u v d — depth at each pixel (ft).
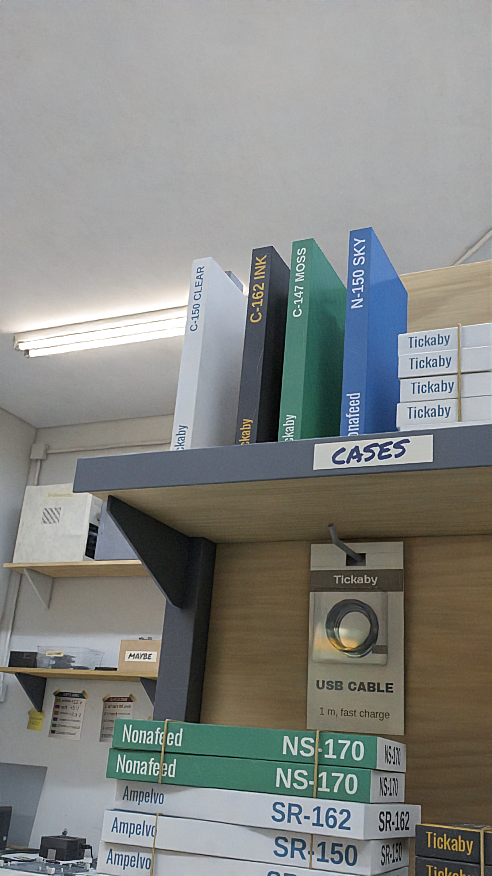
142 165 9.042
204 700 2.297
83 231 10.279
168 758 1.782
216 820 1.699
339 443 1.779
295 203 9.439
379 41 7.273
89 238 10.409
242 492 1.967
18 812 14.004
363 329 1.964
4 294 11.876
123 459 2.000
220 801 1.709
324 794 1.646
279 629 2.278
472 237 9.767
